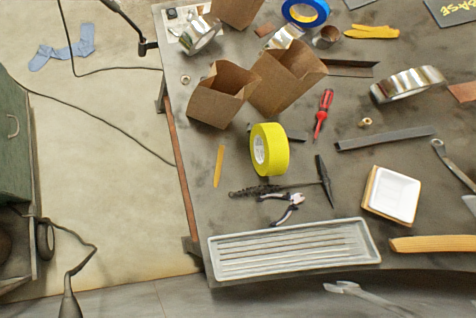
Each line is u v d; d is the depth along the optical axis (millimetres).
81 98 2055
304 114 1094
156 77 2077
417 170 1036
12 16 2234
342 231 989
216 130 1089
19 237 1681
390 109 1090
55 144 1978
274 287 1210
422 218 999
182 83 1132
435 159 1044
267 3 1214
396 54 1141
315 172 1042
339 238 979
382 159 1047
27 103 1882
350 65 1129
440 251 977
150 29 2172
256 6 1115
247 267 965
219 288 1316
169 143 1956
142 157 1938
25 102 1874
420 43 1149
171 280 1652
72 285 1762
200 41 1150
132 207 1861
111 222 1843
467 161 1041
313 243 982
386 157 1048
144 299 1320
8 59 2146
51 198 1891
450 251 978
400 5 1191
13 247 1669
